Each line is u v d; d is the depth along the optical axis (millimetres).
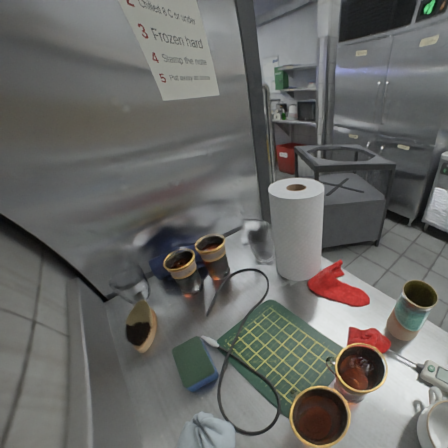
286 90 3015
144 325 419
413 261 1949
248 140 635
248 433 310
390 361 410
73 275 495
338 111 2191
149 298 529
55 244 410
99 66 354
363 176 2427
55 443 229
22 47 314
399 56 1555
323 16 1836
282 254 536
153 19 373
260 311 505
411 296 448
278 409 339
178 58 413
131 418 310
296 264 542
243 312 505
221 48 456
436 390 314
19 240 403
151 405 337
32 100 330
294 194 443
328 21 1827
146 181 482
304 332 463
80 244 437
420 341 440
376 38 1608
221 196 668
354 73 1852
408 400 349
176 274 475
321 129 2538
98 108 370
